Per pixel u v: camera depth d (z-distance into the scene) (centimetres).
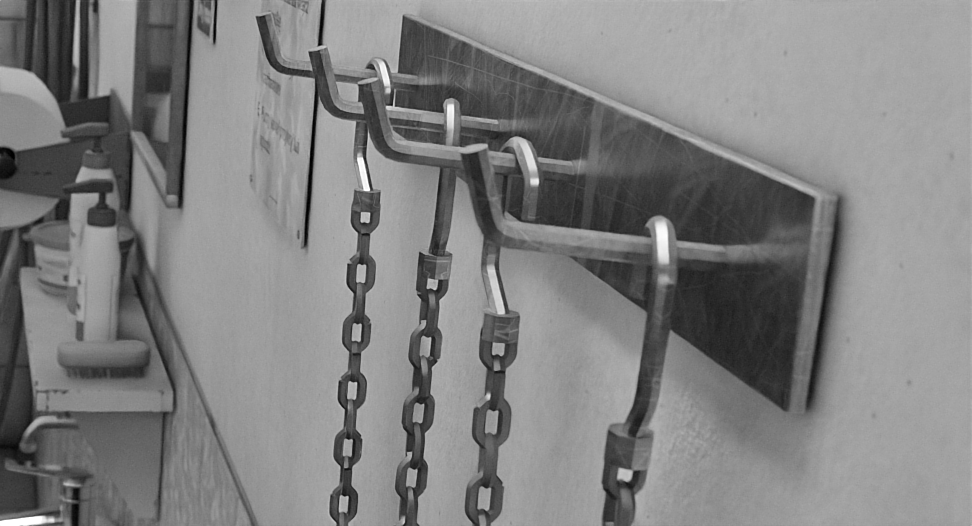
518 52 70.1
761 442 48.3
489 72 71.2
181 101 170.6
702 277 50.4
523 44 69.5
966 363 38.6
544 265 66.5
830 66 45.0
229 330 142.3
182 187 174.1
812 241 44.1
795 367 44.9
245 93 137.0
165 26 183.2
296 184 113.0
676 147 52.4
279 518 118.9
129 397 172.5
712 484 51.4
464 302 76.8
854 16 43.8
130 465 184.9
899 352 41.4
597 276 58.7
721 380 50.9
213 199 152.9
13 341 309.5
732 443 50.1
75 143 222.2
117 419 183.3
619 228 56.8
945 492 39.3
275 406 121.3
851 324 43.6
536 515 66.8
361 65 97.6
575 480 62.7
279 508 119.0
